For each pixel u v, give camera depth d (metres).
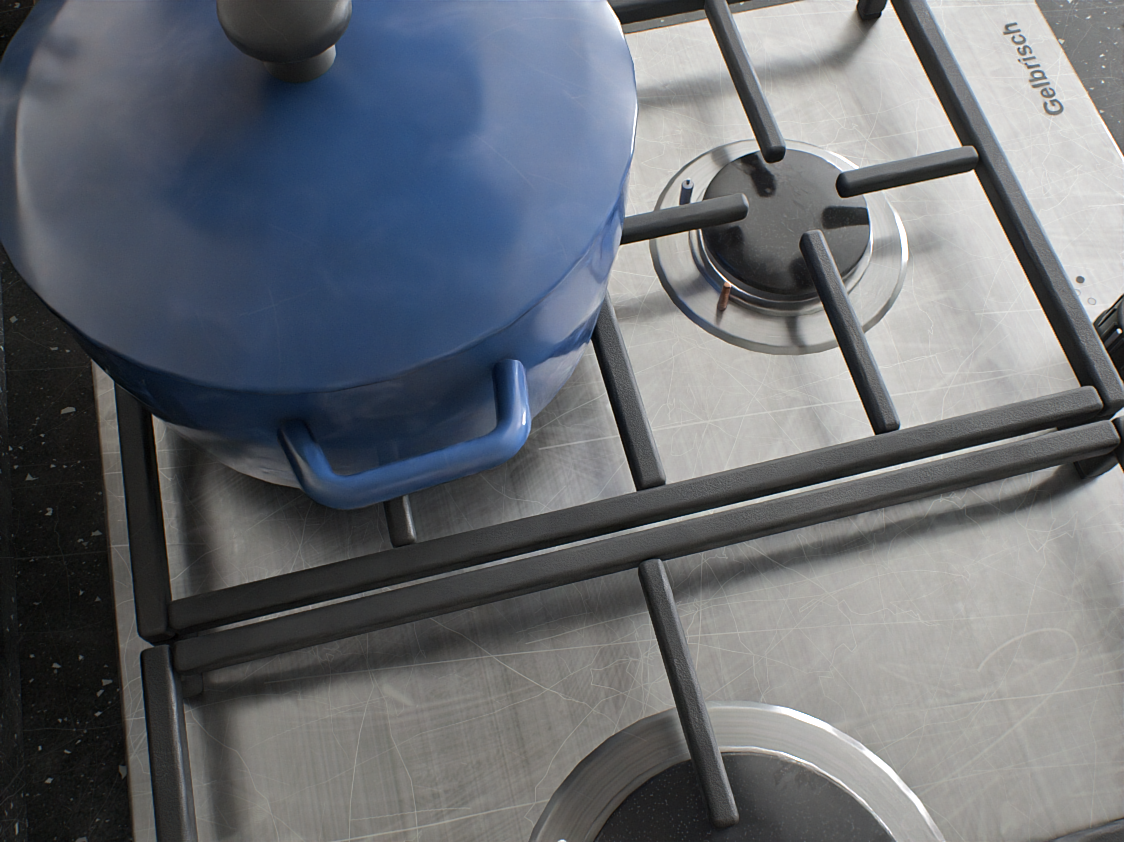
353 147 0.347
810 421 0.493
